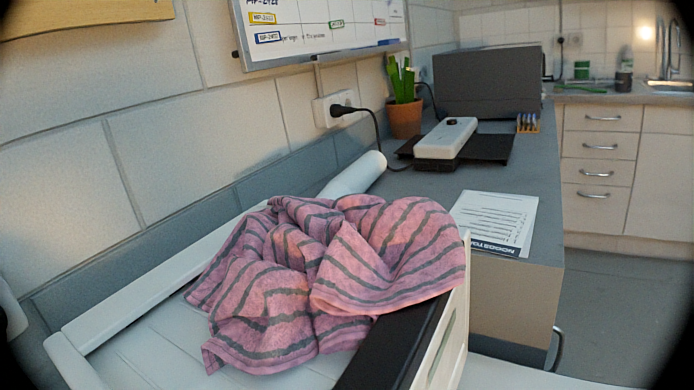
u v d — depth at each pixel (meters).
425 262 0.358
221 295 0.347
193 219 0.616
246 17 0.645
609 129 1.461
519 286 0.492
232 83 0.672
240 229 0.464
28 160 0.385
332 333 0.303
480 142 0.937
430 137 0.898
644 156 1.413
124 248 0.507
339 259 0.343
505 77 1.168
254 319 0.340
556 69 1.939
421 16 1.597
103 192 0.475
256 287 0.321
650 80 1.596
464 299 0.426
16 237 0.374
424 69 1.539
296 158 0.861
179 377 0.300
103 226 0.478
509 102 1.194
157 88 0.538
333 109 0.892
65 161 0.427
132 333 0.364
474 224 0.588
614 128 1.447
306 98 0.881
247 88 0.707
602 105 1.441
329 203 0.530
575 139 1.561
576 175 1.619
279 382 0.286
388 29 1.206
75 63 0.425
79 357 0.295
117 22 0.440
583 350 1.199
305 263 0.348
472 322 0.565
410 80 1.144
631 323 1.248
